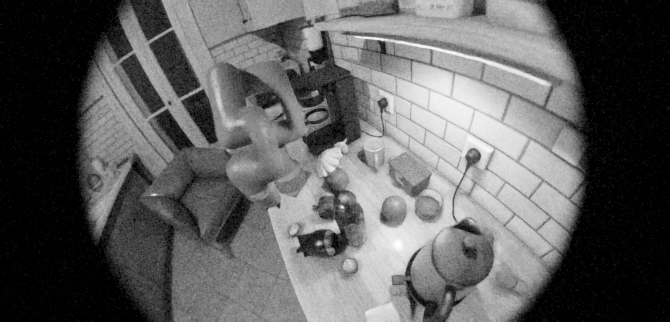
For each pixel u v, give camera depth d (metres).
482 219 0.474
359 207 0.441
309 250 0.480
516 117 0.311
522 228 0.369
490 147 0.402
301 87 0.658
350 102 0.753
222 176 1.568
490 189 0.448
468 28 0.170
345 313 0.387
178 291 1.198
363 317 0.371
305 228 0.602
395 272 0.440
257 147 0.362
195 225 1.194
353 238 0.472
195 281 1.276
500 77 0.310
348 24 0.366
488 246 0.256
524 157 0.322
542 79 0.135
